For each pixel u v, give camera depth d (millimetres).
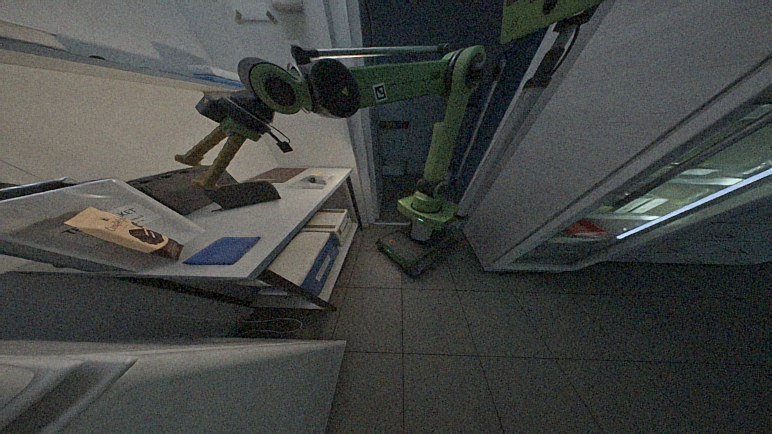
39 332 362
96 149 421
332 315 907
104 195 297
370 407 620
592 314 932
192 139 616
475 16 1851
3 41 246
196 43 616
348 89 281
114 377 122
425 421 593
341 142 940
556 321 897
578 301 999
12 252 258
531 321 895
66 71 370
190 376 170
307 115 829
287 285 485
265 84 221
